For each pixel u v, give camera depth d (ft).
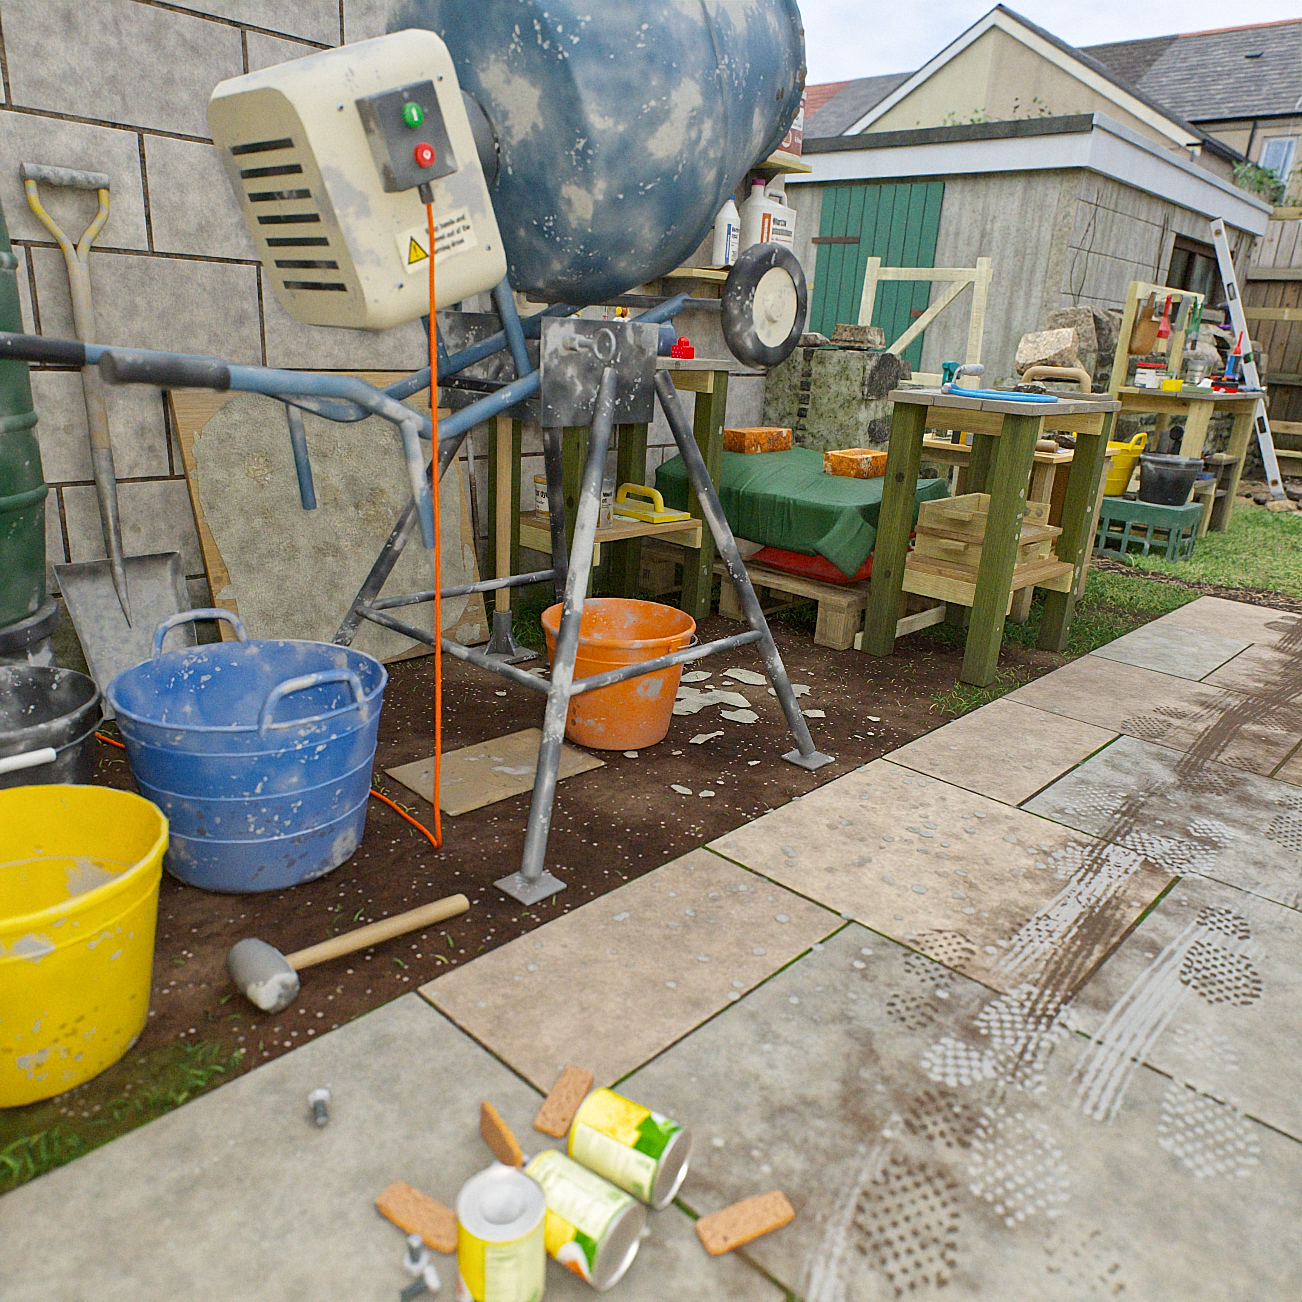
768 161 9.962
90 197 6.316
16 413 5.158
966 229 18.126
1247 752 7.331
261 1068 3.741
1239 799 6.523
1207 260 24.850
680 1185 3.339
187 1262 2.973
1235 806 6.433
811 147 19.626
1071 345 15.180
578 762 6.461
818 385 11.284
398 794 5.926
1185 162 19.242
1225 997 4.490
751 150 5.502
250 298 7.193
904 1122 3.661
